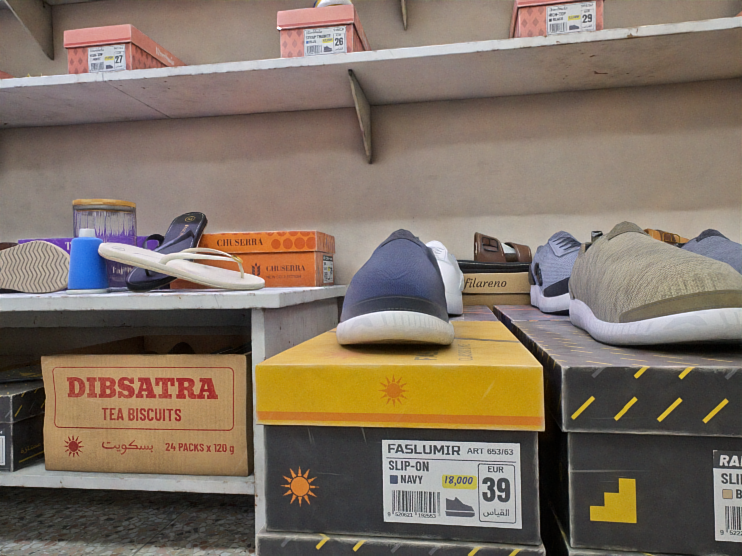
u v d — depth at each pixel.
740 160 1.095
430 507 0.365
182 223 1.049
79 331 1.325
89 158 1.315
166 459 0.804
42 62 1.330
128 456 0.813
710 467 0.339
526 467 0.355
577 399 0.347
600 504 0.349
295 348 0.454
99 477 0.804
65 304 0.775
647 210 1.122
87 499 1.040
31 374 1.008
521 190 1.160
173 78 1.023
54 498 1.050
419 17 1.189
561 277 0.744
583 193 1.141
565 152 1.145
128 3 1.294
